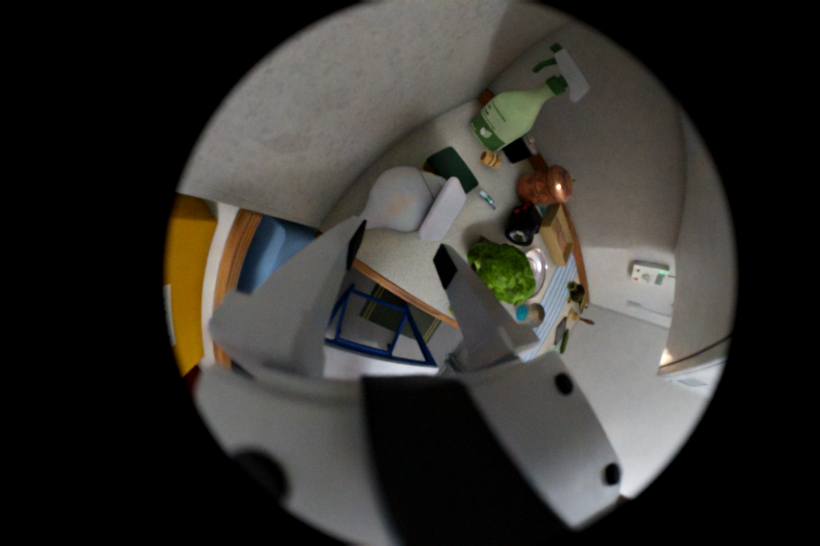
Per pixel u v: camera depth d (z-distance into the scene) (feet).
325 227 0.597
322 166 0.320
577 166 0.849
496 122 0.637
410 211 0.537
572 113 0.485
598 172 0.736
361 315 3.306
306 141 0.184
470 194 0.926
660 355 0.772
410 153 0.702
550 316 1.764
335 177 0.441
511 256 0.710
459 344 4.845
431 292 0.935
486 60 0.272
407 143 0.677
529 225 0.924
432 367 1.636
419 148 0.716
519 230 0.937
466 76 0.375
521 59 0.289
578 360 2.084
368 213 0.560
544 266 1.347
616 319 1.848
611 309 2.017
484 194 0.929
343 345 1.208
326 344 1.059
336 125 0.226
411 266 0.849
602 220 1.070
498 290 0.699
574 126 0.567
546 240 1.333
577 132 0.593
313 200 0.407
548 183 0.824
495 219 1.052
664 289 0.731
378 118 0.346
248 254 0.382
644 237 0.730
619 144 0.409
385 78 0.180
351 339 3.269
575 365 2.073
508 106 0.501
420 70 0.215
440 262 0.312
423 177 0.537
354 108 0.219
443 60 0.203
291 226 0.634
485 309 0.188
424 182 0.521
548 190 0.859
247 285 0.395
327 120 0.185
